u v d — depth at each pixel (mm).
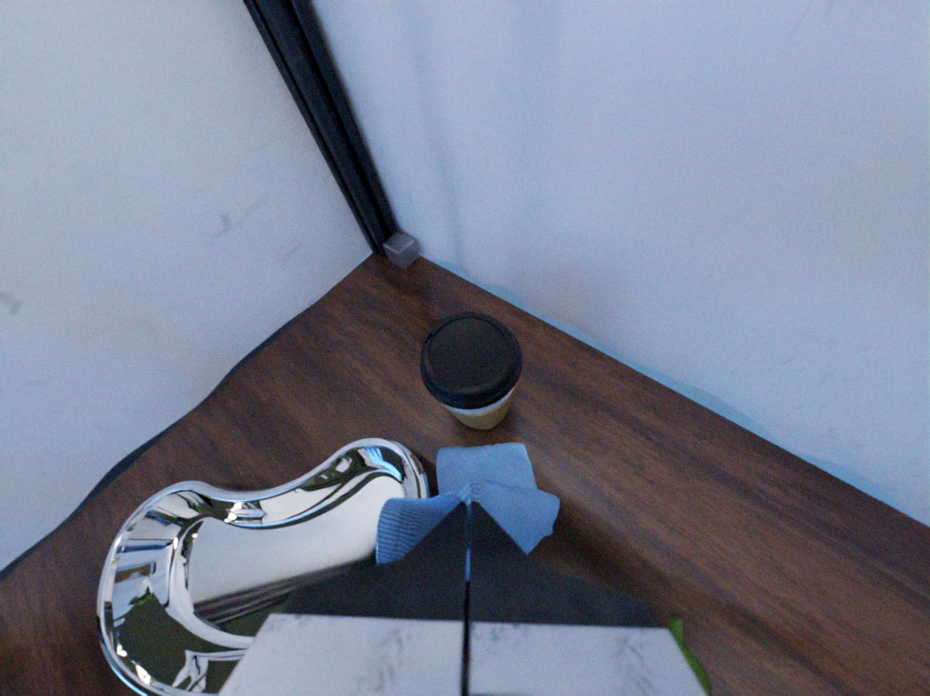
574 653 53
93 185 199
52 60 164
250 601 230
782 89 112
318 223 324
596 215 201
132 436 295
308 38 217
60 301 212
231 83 221
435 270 368
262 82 234
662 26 121
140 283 243
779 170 127
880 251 130
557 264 250
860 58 96
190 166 226
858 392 175
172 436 307
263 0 191
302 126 269
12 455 238
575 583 71
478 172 236
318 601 64
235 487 274
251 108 236
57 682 222
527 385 285
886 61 94
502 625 58
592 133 163
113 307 237
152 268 243
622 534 222
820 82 105
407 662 52
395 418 286
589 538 223
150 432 304
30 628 241
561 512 233
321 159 295
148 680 191
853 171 116
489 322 196
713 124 131
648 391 268
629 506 229
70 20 161
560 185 195
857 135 109
